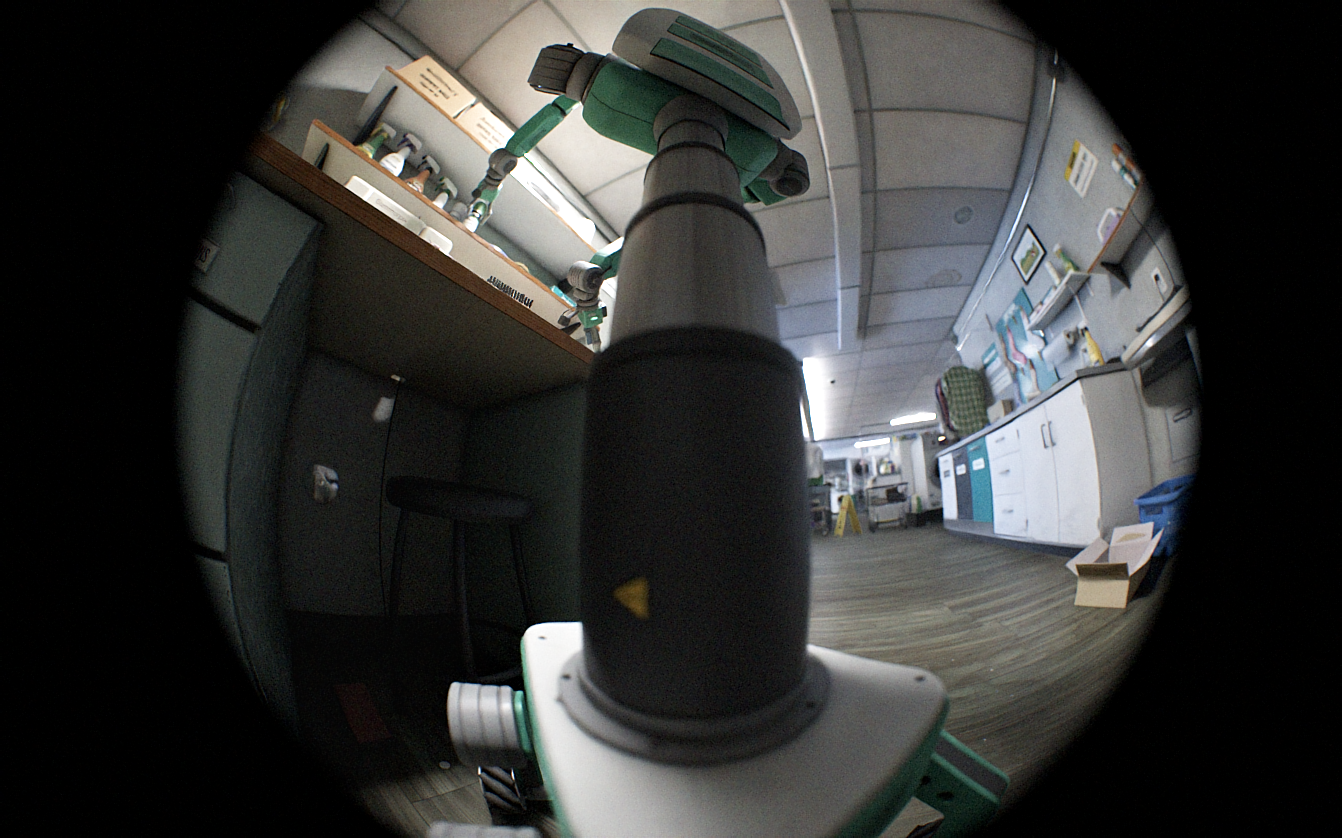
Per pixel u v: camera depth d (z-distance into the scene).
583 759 0.077
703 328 0.166
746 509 0.143
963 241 1.610
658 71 0.307
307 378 0.394
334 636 0.289
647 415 0.158
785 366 0.181
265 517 0.164
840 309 2.670
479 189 0.624
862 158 1.253
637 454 0.153
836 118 0.993
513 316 0.459
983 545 1.516
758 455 0.153
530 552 0.654
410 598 0.581
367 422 0.581
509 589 0.656
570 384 0.740
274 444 0.227
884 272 2.193
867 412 6.077
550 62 0.279
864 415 6.288
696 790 0.063
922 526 3.441
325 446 0.441
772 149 0.457
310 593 0.279
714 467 0.146
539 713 0.109
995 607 0.618
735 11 0.542
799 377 0.197
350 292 0.298
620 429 0.163
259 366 0.113
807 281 2.450
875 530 4.064
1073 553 0.562
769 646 0.125
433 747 0.188
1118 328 0.423
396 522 0.618
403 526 0.403
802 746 0.086
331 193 0.136
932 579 1.220
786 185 0.582
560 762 0.071
